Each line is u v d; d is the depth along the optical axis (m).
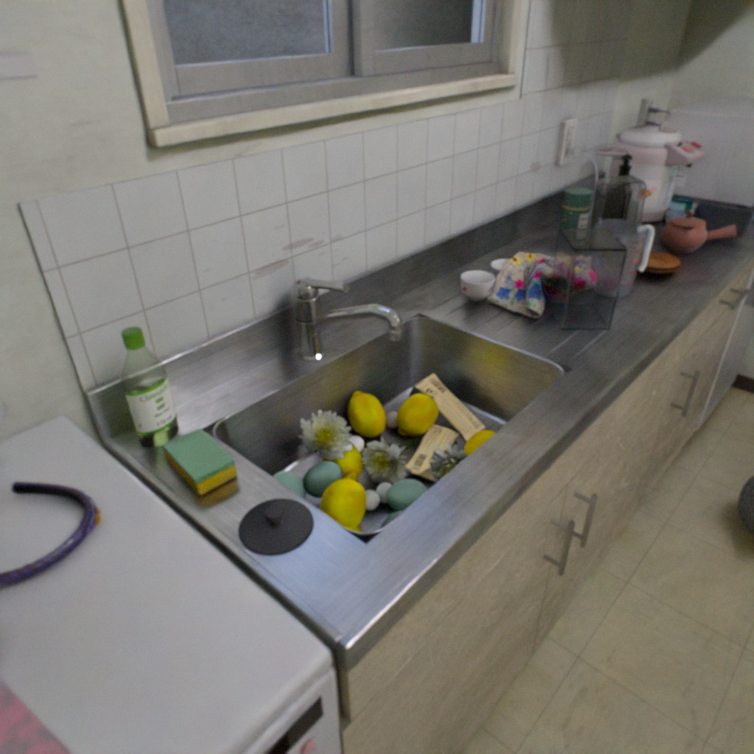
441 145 1.297
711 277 1.428
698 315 1.441
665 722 1.333
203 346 0.993
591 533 1.405
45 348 0.815
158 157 0.839
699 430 2.244
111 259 0.834
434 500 0.795
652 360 1.164
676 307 1.289
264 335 1.087
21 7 0.662
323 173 1.072
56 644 0.523
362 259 1.235
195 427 0.944
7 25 0.658
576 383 1.036
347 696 0.707
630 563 1.715
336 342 1.178
